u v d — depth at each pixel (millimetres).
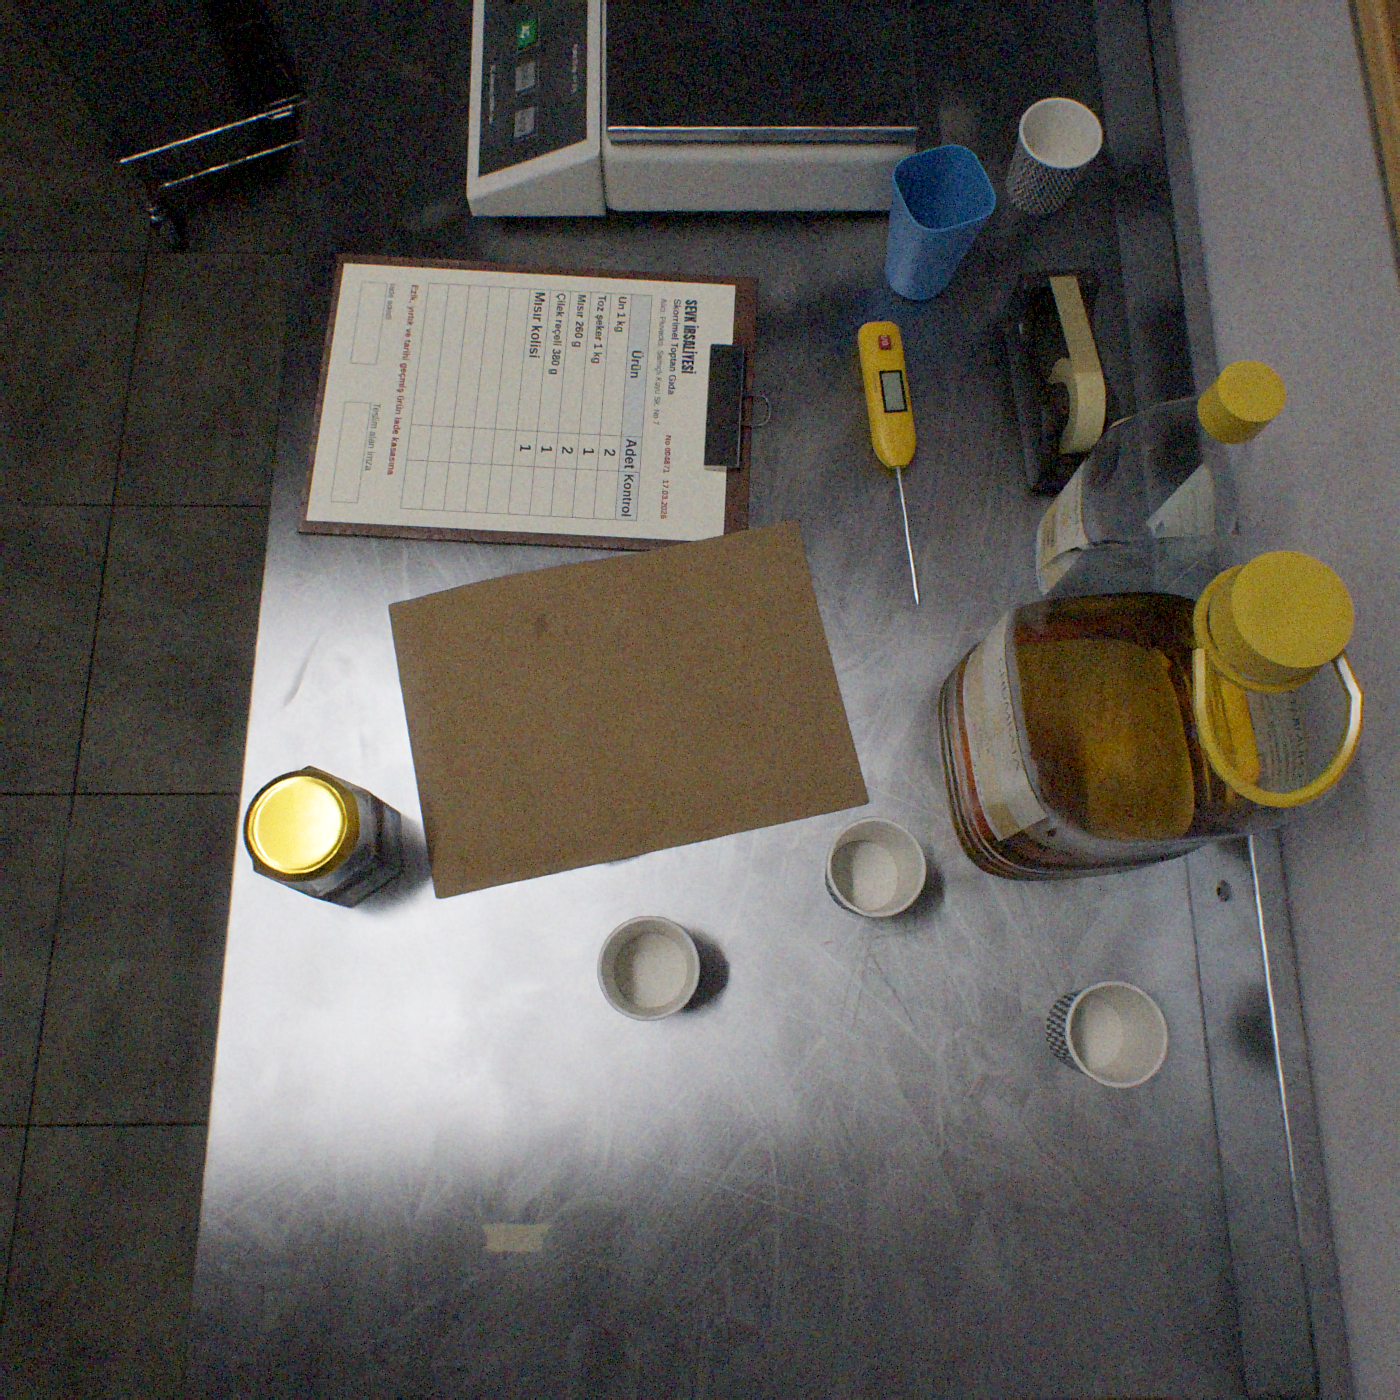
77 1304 1500
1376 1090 606
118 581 1753
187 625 1739
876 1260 714
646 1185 721
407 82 926
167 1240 1522
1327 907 652
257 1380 687
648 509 834
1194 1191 730
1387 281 597
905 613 823
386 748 787
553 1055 739
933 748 799
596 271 884
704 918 764
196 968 1612
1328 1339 628
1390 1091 594
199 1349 690
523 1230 713
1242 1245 705
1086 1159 733
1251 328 739
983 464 855
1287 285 695
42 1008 1592
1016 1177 729
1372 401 610
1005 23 959
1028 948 766
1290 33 692
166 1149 1551
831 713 802
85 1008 1594
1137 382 868
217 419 1827
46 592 1745
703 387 860
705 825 779
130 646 1727
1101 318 890
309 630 807
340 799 669
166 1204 1533
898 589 828
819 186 857
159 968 1610
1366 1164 615
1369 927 612
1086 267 901
